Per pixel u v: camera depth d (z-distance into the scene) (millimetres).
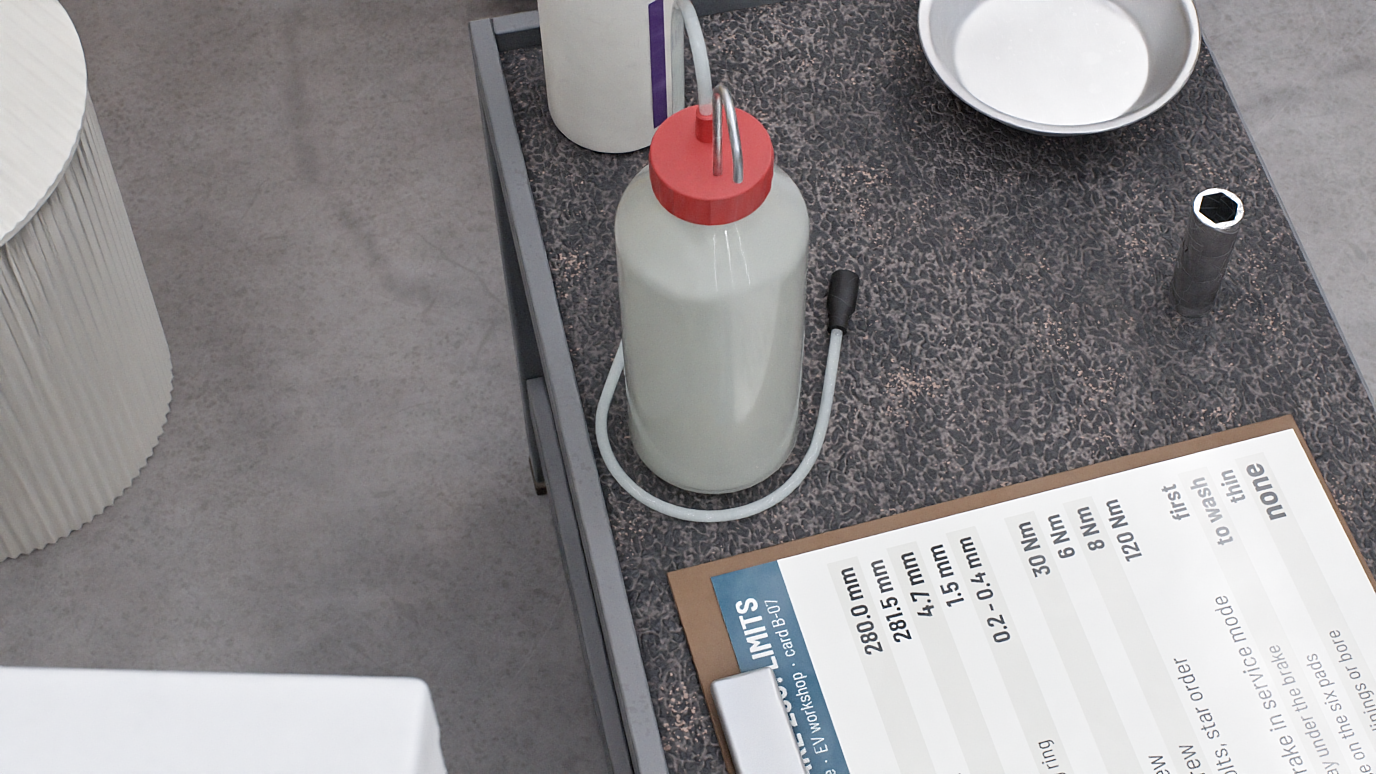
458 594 1592
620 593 1056
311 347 1707
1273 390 1129
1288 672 1041
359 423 1670
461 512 1628
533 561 1605
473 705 1545
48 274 1419
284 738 523
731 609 1063
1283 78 1837
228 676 532
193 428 1669
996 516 1088
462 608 1586
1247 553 1075
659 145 940
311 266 1748
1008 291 1164
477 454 1654
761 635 1055
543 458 1477
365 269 1746
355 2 1895
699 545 1086
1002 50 1234
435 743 545
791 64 1249
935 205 1195
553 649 1567
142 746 522
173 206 1781
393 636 1574
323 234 1764
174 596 1594
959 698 1037
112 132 1823
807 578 1071
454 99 1837
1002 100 1215
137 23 1886
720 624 1060
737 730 1020
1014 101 1214
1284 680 1039
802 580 1071
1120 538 1081
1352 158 1791
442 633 1575
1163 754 1020
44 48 1429
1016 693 1038
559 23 1140
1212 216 1116
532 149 1219
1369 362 1687
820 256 1178
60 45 1430
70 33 1435
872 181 1204
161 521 1627
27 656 1570
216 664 1565
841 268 1173
